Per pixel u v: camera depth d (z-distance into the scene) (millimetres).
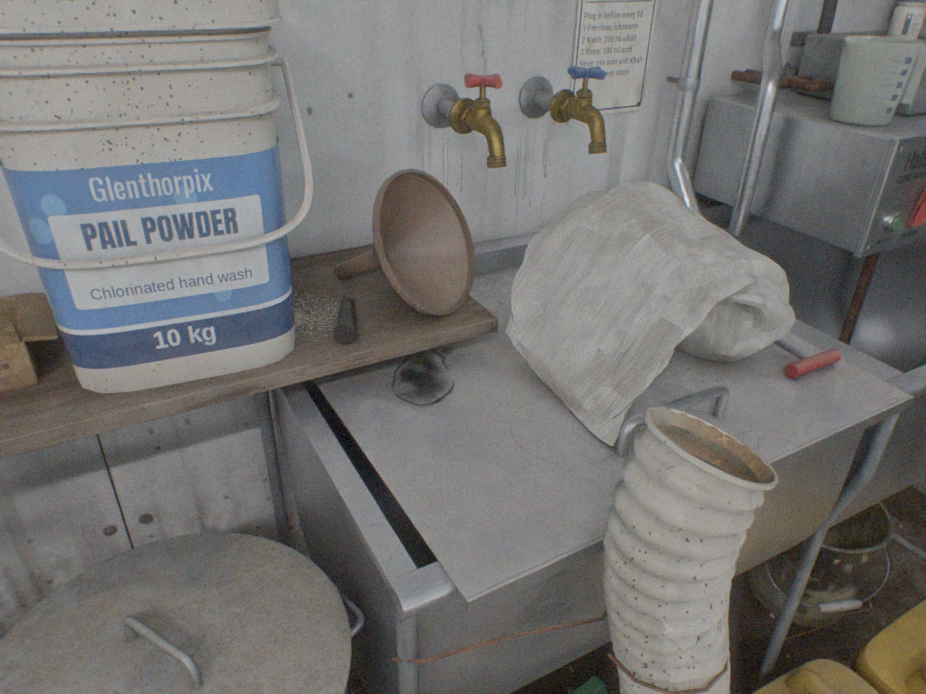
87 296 615
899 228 1021
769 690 1055
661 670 559
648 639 539
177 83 559
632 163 1191
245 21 550
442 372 833
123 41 527
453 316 823
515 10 961
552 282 799
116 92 545
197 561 741
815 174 1039
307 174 668
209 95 573
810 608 1517
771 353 886
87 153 559
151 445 994
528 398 789
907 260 1428
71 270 600
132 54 537
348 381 812
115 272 612
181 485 1048
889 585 1655
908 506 1845
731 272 737
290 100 679
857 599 1618
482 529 611
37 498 946
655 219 776
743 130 1133
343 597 771
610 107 1110
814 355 846
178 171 590
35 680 619
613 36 1053
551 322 794
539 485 662
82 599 697
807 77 1150
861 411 778
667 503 475
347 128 922
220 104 580
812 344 912
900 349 1484
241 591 706
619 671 632
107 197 579
